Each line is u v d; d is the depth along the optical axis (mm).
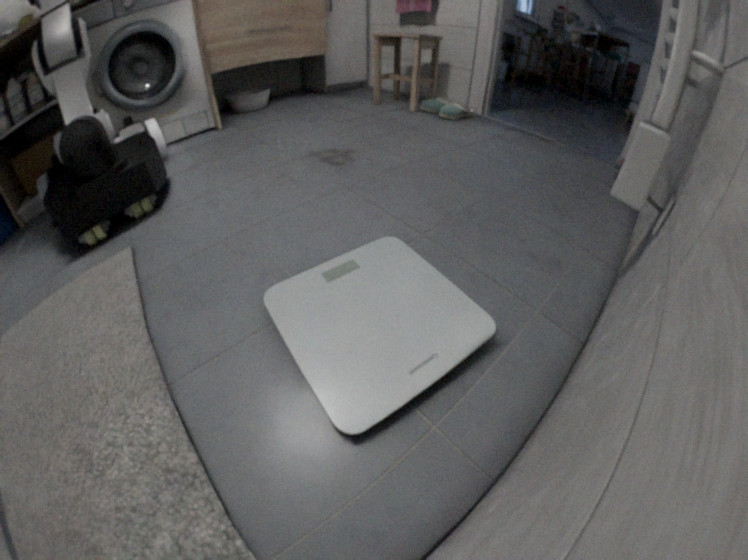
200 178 900
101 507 223
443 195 789
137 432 314
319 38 1483
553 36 3884
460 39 1324
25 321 422
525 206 766
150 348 417
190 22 923
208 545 228
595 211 776
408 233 659
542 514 137
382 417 343
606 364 253
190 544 224
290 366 423
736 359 60
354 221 691
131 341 422
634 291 317
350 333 433
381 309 466
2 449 204
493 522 195
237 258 597
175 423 334
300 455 331
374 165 927
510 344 452
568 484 141
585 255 618
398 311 464
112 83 833
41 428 271
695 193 213
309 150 1034
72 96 519
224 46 1178
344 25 1608
